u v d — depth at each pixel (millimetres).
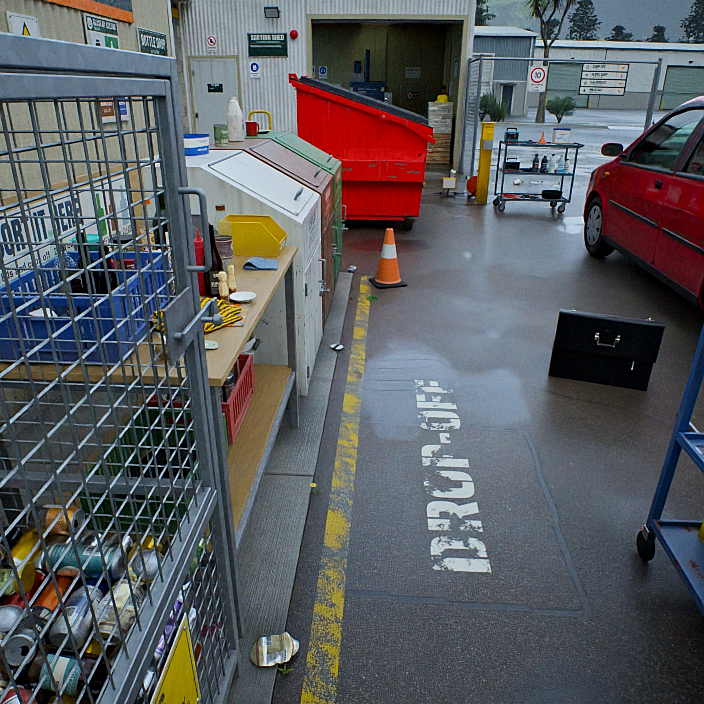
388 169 6047
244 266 2040
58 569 1159
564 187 9666
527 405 2886
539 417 2780
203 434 1168
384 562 1915
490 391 3019
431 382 3107
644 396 2979
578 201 8411
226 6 10369
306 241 2608
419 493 2248
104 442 1990
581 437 2619
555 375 3176
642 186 4374
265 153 3249
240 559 1921
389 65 14805
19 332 567
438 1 10144
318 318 3163
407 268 5102
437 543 1998
